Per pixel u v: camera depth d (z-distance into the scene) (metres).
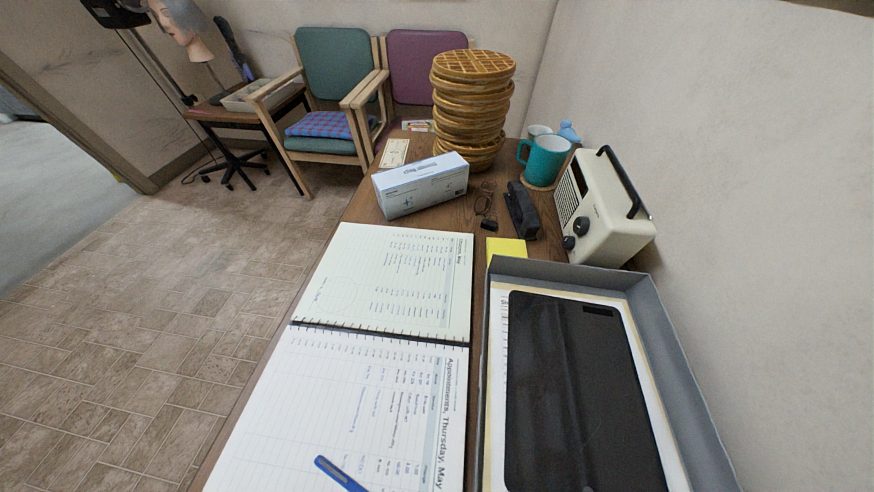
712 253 0.302
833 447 0.184
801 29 0.235
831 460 0.184
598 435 0.264
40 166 1.942
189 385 0.948
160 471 0.784
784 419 0.216
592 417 0.274
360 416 0.280
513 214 0.503
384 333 0.350
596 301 0.375
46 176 1.851
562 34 0.992
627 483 0.238
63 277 1.262
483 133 0.528
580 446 0.258
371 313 0.361
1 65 1.067
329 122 1.370
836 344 0.191
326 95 1.501
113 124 1.470
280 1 1.257
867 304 0.178
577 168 0.434
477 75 0.428
